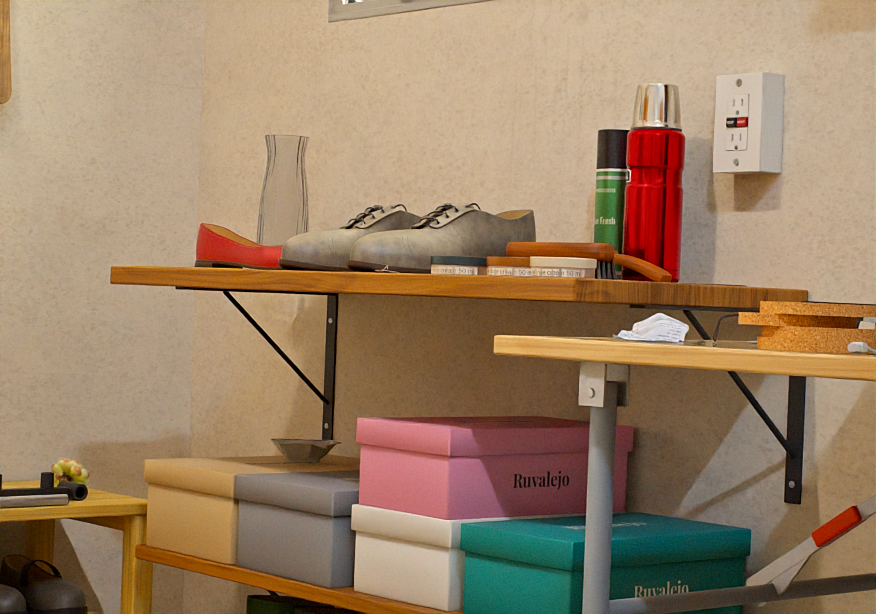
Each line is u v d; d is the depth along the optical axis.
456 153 2.806
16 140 3.088
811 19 2.317
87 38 3.167
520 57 2.707
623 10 2.556
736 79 2.351
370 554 2.412
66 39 3.141
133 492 3.251
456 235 2.456
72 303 3.164
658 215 2.365
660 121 2.370
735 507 2.388
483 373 2.749
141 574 2.850
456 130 2.807
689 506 2.446
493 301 2.737
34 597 2.871
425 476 2.335
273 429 3.134
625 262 2.334
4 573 2.967
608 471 1.758
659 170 2.366
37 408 3.128
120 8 3.206
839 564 2.266
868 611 2.233
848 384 2.262
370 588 2.411
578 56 2.619
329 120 3.040
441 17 2.839
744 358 1.578
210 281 2.573
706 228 2.436
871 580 2.027
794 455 2.313
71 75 3.149
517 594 2.208
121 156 3.216
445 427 2.321
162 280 2.663
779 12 2.355
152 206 3.258
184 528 2.709
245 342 3.200
